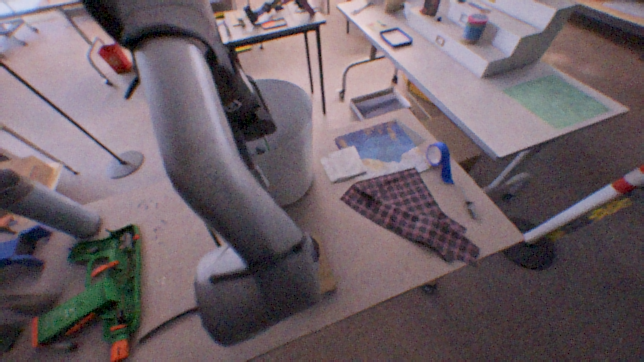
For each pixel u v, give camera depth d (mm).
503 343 1067
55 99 2430
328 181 764
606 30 2591
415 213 680
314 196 734
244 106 325
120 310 551
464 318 1130
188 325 550
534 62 1080
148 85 132
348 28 2837
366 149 829
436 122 1601
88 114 2248
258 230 128
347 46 2717
